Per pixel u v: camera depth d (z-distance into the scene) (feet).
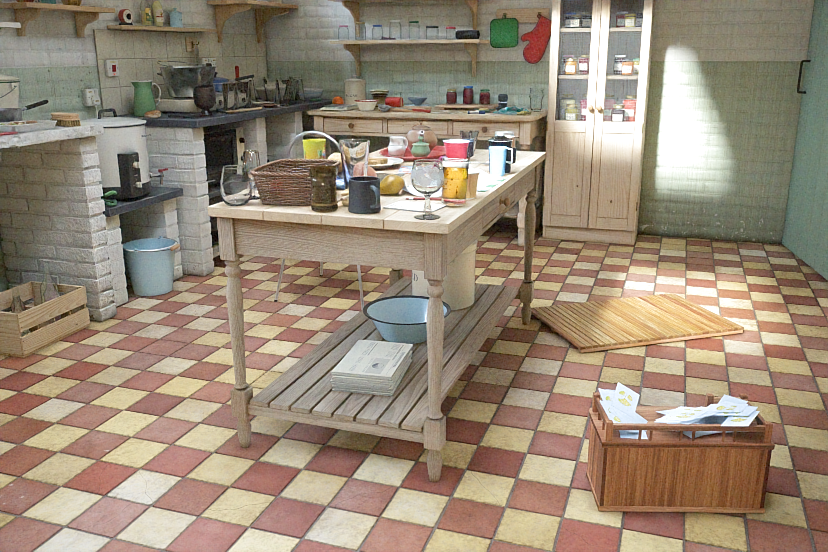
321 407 7.616
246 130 15.358
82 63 13.208
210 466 7.623
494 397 9.105
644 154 16.600
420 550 6.330
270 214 6.990
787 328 11.311
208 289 13.268
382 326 9.144
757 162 15.911
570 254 15.460
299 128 16.966
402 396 7.851
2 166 11.493
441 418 7.166
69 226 11.346
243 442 7.944
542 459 7.727
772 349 10.526
